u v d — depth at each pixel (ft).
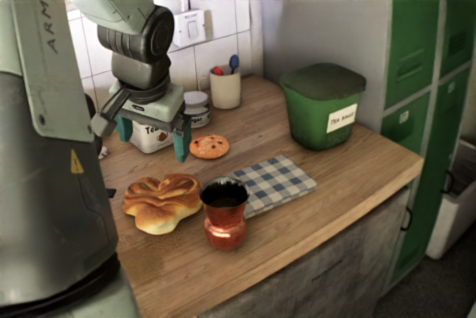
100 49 3.567
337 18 3.282
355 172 2.719
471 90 5.700
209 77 3.748
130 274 2.275
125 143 3.504
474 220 5.528
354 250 2.666
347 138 3.048
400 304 4.742
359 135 3.093
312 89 2.800
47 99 0.575
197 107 3.467
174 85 1.975
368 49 3.084
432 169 4.125
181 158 2.183
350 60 3.298
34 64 0.567
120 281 0.561
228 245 2.270
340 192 2.576
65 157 0.584
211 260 2.283
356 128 3.184
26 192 0.496
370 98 3.216
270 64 4.293
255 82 4.168
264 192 2.615
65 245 0.504
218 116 3.677
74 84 0.676
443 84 3.593
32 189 0.501
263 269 2.223
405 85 3.231
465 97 3.987
